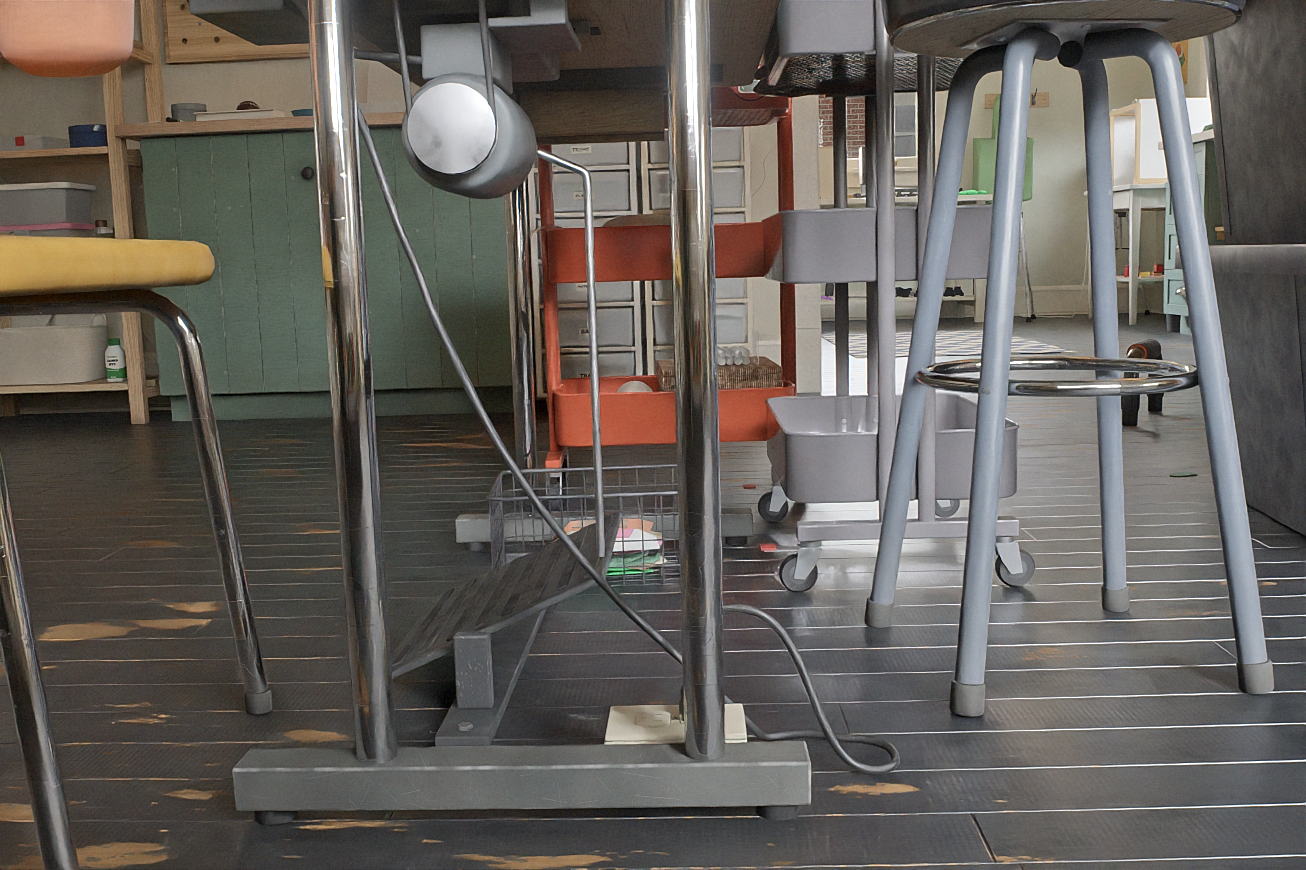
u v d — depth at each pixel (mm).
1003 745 1086
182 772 1080
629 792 950
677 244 899
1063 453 2609
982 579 1151
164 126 3431
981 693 1152
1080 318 7439
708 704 945
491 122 1005
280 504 2312
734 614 1513
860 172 7681
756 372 2159
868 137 1930
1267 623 1404
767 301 3884
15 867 909
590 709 1208
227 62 3834
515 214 1814
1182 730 1104
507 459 1040
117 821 986
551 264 2122
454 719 1158
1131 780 1004
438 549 1908
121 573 1810
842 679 1270
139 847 939
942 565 1716
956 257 1545
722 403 2137
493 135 1007
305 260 3522
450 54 1036
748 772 945
